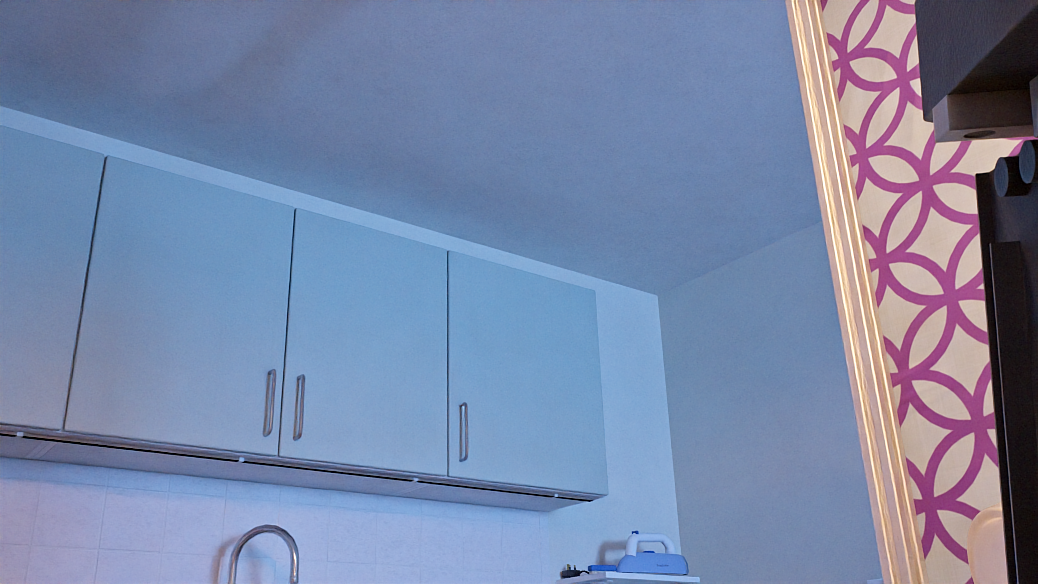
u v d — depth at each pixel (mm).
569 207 3190
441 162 2894
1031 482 131
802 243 3388
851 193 1044
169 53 2367
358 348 2607
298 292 2551
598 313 3688
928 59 139
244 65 2421
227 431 2308
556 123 2714
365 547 2770
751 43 2402
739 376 3492
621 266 3651
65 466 2354
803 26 1127
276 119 2652
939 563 889
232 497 2582
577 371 3078
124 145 2730
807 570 3092
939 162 976
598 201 3157
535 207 3183
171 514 2471
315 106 2599
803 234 3392
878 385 950
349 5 2223
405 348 2701
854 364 973
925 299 957
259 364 2415
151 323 2281
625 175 3002
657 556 3162
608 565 3065
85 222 2264
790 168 2993
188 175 2821
